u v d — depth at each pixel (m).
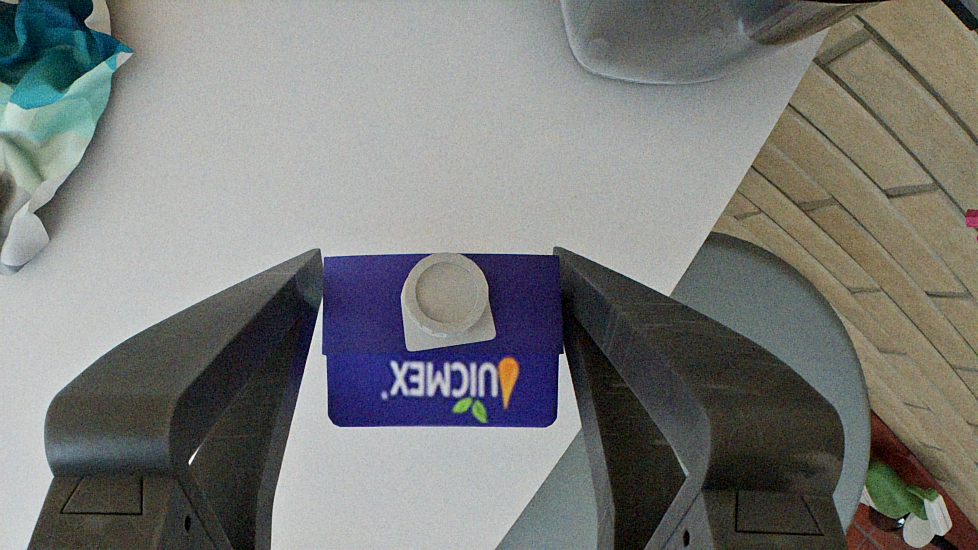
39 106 0.221
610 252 0.240
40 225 0.249
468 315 0.107
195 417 0.083
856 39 0.226
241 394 0.121
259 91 0.232
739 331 0.363
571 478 0.419
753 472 0.066
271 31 0.221
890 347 0.560
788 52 0.190
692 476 0.071
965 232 0.294
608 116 0.218
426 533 0.300
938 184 0.282
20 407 0.302
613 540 0.104
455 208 0.243
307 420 0.287
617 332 0.092
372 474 0.293
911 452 0.806
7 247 0.251
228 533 0.116
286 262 0.122
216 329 0.095
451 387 0.119
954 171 0.254
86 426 0.079
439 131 0.231
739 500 0.068
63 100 0.228
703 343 0.079
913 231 0.348
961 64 0.179
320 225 0.253
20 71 0.230
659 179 0.225
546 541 0.440
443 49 0.216
